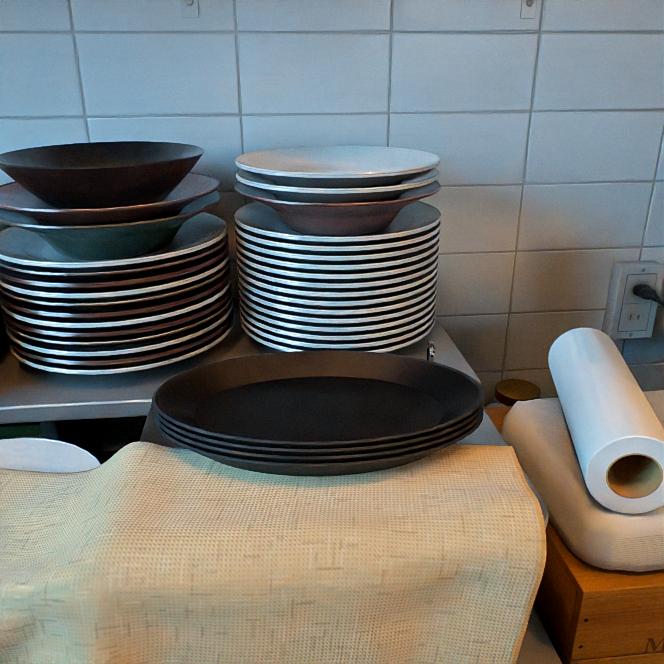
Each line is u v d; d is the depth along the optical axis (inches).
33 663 16.74
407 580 16.51
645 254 39.35
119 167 24.37
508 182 36.77
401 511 17.48
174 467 19.45
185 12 31.69
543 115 35.51
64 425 27.85
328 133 34.70
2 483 21.98
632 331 40.01
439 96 34.56
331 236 28.46
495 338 40.53
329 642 16.89
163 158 31.05
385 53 33.45
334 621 16.63
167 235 28.10
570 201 37.57
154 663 16.60
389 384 22.84
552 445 24.00
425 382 22.49
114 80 32.62
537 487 23.91
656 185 37.73
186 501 18.00
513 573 16.62
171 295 26.42
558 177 36.94
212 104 33.54
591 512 20.84
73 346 27.40
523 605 17.03
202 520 16.97
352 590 16.32
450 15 33.10
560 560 22.00
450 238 37.68
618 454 19.72
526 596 16.92
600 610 20.82
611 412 20.92
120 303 25.44
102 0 31.22
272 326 29.03
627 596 20.71
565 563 21.63
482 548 16.51
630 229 38.64
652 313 39.66
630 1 33.72
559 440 24.33
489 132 35.57
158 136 33.87
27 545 18.77
